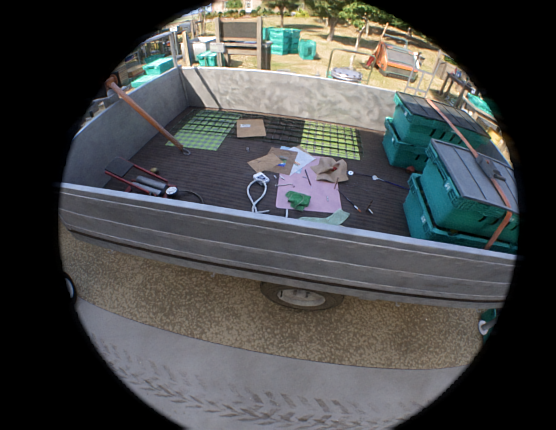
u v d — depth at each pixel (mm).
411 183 1021
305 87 1538
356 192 1181
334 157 1392
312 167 1287
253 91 1614
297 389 1033
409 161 1334
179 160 1252
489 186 693
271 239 627
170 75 1425
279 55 6021
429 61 9277
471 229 778
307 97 1597
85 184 934
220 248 723
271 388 1028
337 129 1642
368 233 554
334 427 914
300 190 1153
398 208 1126
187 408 914
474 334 1239
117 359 1001
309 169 1282
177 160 1251
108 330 1098
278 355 1142
